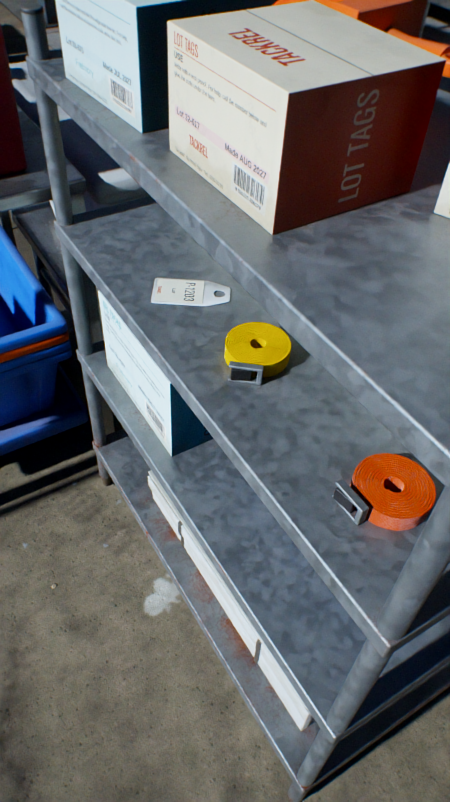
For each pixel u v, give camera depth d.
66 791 1.262
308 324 0.560
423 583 0.564
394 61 0.615
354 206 0.693
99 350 1.412
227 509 1.137
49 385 1.673
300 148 0.597
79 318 1.321
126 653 1.455
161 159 0.754
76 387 2.030
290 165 0.603
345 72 0.589
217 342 0.961
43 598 1.537
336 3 0.884
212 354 0.942
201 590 1.375
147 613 1.523
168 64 0.699
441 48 0.857
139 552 1.634
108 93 0.828
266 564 1.066
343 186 0.663
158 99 0.782
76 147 1.359
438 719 1.388
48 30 4.350
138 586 1.569
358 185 0.674
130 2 0.705
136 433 1.250
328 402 0.885
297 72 0.583
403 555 0.723
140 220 1.188
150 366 1.121
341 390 0.902
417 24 0.946
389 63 0.611
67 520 1.690
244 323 0.956
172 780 1.284
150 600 1.546
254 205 0.658
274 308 0.599
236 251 0.629
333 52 0.625
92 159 1.325
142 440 1.239
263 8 0.714
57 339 1.528
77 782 1.273
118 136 0.791
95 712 1.365
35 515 1.696
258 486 0.791
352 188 0.672
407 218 0.687
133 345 1.163
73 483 1.773
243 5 0.771
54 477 1.784
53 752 1.308
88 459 1.833
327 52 0.624
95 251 1.111
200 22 0.669
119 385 1.340
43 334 1.496
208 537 1.096
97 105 0.853
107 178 1.272
